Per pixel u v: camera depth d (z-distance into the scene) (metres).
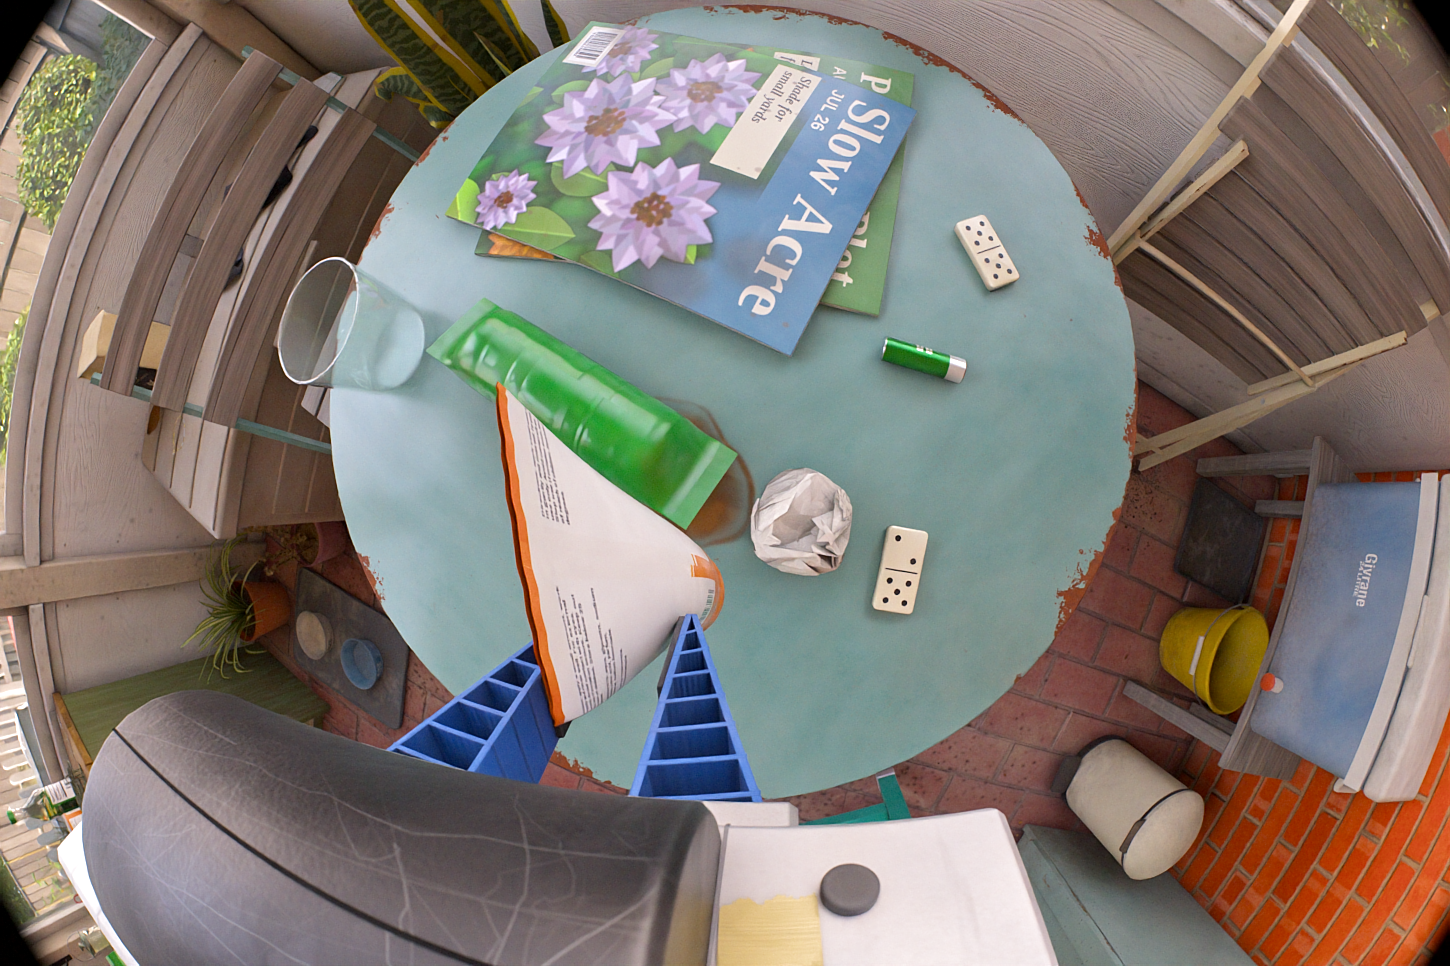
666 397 0.307
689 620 0.138
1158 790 0.678
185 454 0.575
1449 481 0.202
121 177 0.341
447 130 0.323
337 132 0.396
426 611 0.321
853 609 0.298
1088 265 0.284
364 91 0.546
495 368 0.260
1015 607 0.290
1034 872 0.811
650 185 0.298
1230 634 0.827
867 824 0.051
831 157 0.289
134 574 0.650
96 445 0.503
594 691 0.096
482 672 0.317
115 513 0.587
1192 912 0.565
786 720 0.301
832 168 0.289
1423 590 0.235
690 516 0.267
